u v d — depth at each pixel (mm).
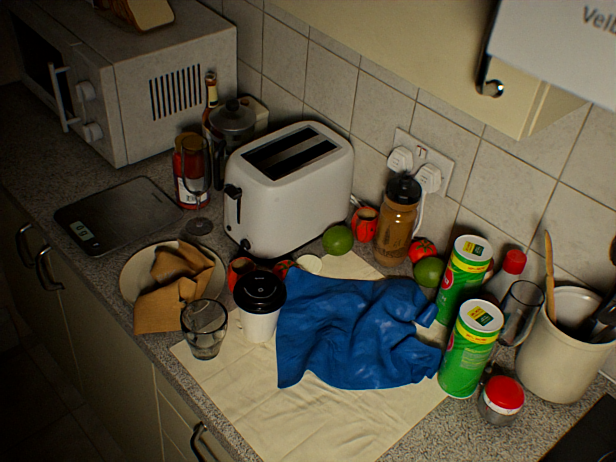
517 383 1094
